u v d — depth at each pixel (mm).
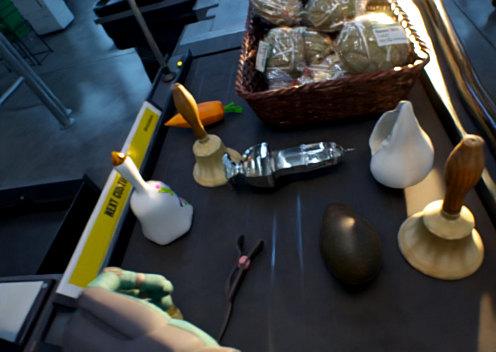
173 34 1323
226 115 607
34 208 829
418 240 332
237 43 796
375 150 418
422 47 440
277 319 342
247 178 437
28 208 831
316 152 424
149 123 604
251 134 552
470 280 318
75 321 198
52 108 2412
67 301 381
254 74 580
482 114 425
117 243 443
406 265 344
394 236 368
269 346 326
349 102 474
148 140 585
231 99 638
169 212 419
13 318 417
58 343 377
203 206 473
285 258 385
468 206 368
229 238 425
